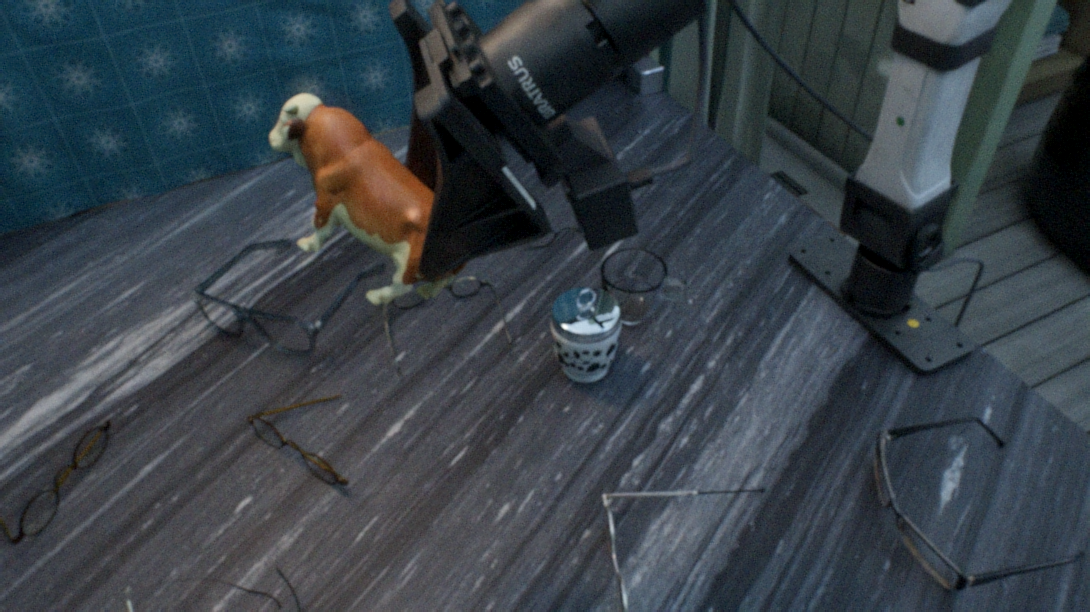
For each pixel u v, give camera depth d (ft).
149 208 3.197
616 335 2.389
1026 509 2.165
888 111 2.178
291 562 2.082
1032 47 5.854
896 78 2.108
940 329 2.608
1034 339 6.452
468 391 2.491
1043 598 1.985
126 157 3.129
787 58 8.101
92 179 3.140
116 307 2.786
